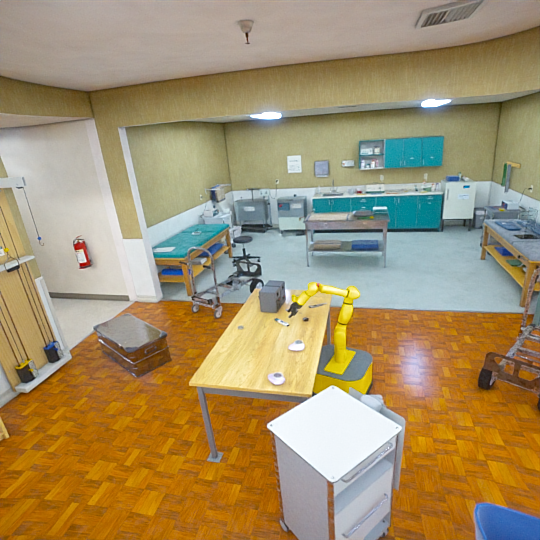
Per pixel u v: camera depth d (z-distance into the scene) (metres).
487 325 3.998
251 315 3.076
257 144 8.326
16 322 3.344
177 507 2.219
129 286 5.235
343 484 1.519
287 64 3.643
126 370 3.672
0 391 3.241
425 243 6.965
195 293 4.753
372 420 1.728
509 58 3.243
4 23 2.129
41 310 3.621
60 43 2.373
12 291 3.303
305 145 8.102
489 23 2.752
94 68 3.085
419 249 6.650
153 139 5.606
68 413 3.100
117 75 3.466
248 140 8.336
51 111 3.731
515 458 2.393
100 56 2.715
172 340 4.175
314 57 3.387
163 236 5.914
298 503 1.775
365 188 8.140
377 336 3.953
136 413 3.060
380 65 3.477
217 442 2.707
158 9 1.893
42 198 4.972
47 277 5.529
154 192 5.661
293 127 8.009
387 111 7.474
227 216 7.080
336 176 8.217
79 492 2.371
